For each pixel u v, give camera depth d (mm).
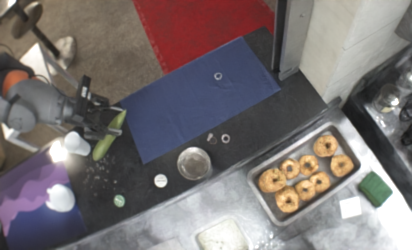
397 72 1079
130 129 829
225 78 904
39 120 536
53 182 735
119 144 806
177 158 783
